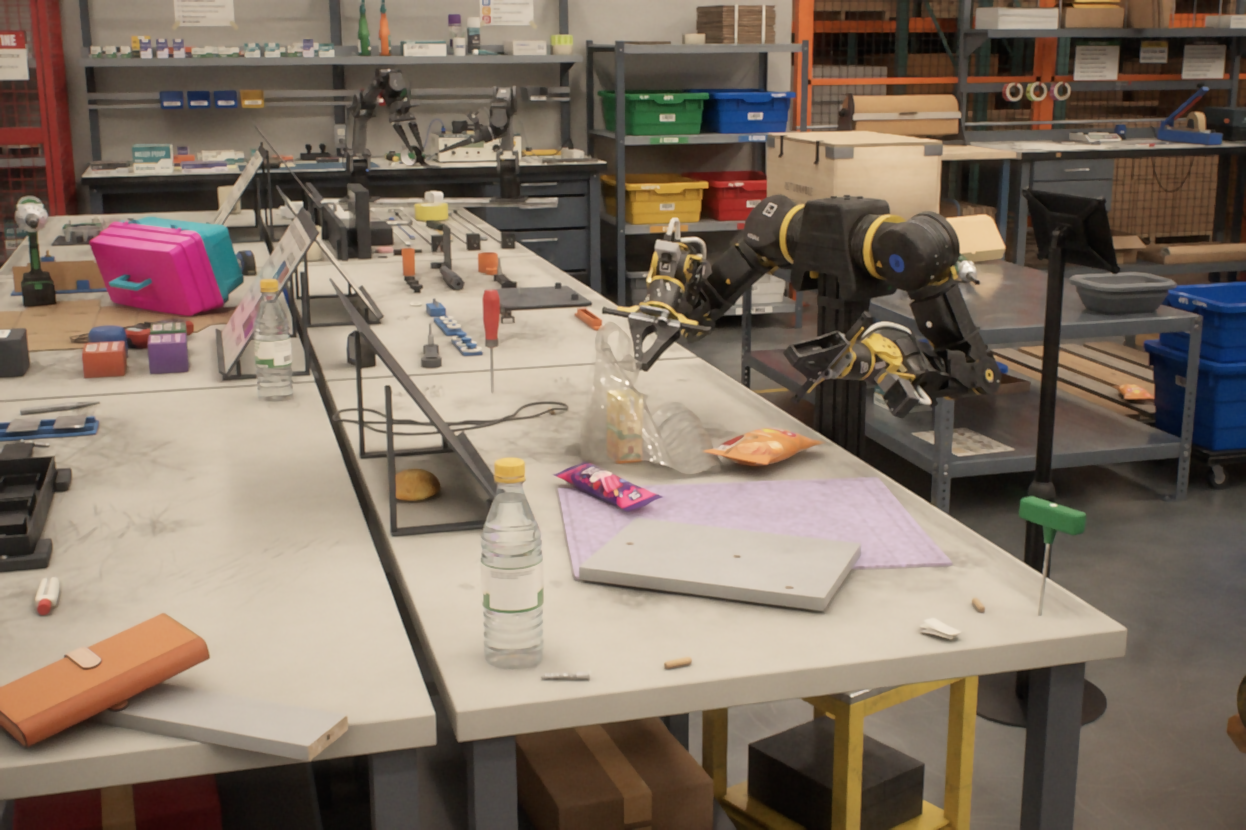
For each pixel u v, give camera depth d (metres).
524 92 7.682
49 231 5.093
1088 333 4.721
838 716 2.436
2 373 2.908
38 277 3.664
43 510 2.036
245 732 1.390
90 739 1.413
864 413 2.525
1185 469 4.938
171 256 3.444
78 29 7.209
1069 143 8.261
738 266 2.577
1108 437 4.980
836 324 2.473
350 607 1.736
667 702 1.532
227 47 7.154
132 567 1.870
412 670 1.564
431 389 2.802
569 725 1.508
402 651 1.612
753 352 6.329
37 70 6.510
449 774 2.728
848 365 2.170
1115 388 5.982
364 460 2.336
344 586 1.803
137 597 1.770
